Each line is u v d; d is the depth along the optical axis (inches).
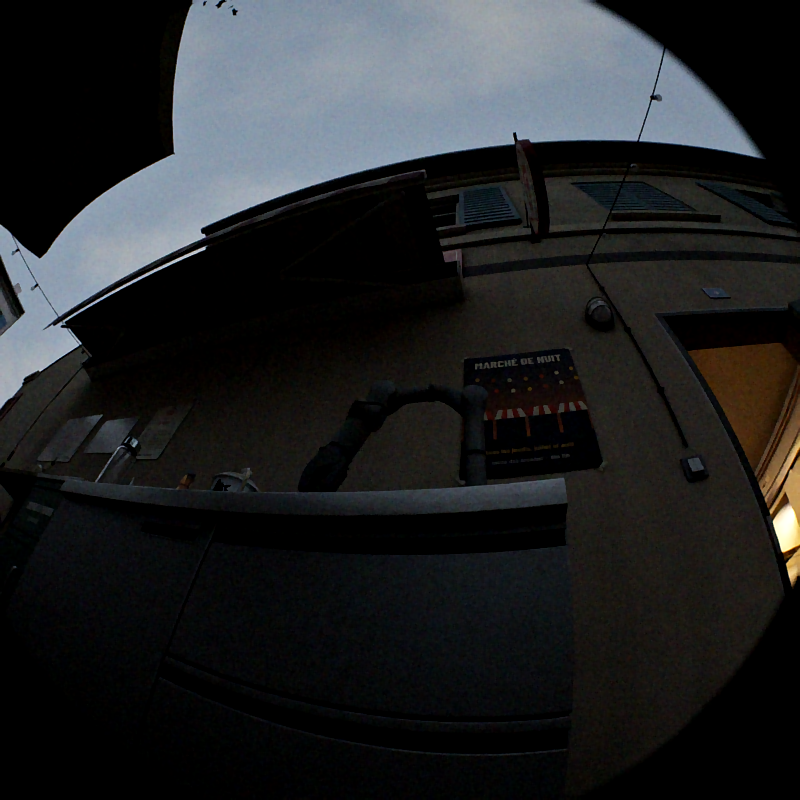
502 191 144.54
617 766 15.78
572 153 162.34
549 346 59.32
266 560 19.69
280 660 14.88
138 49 39.59
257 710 13.80
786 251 64.03
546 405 49.69
